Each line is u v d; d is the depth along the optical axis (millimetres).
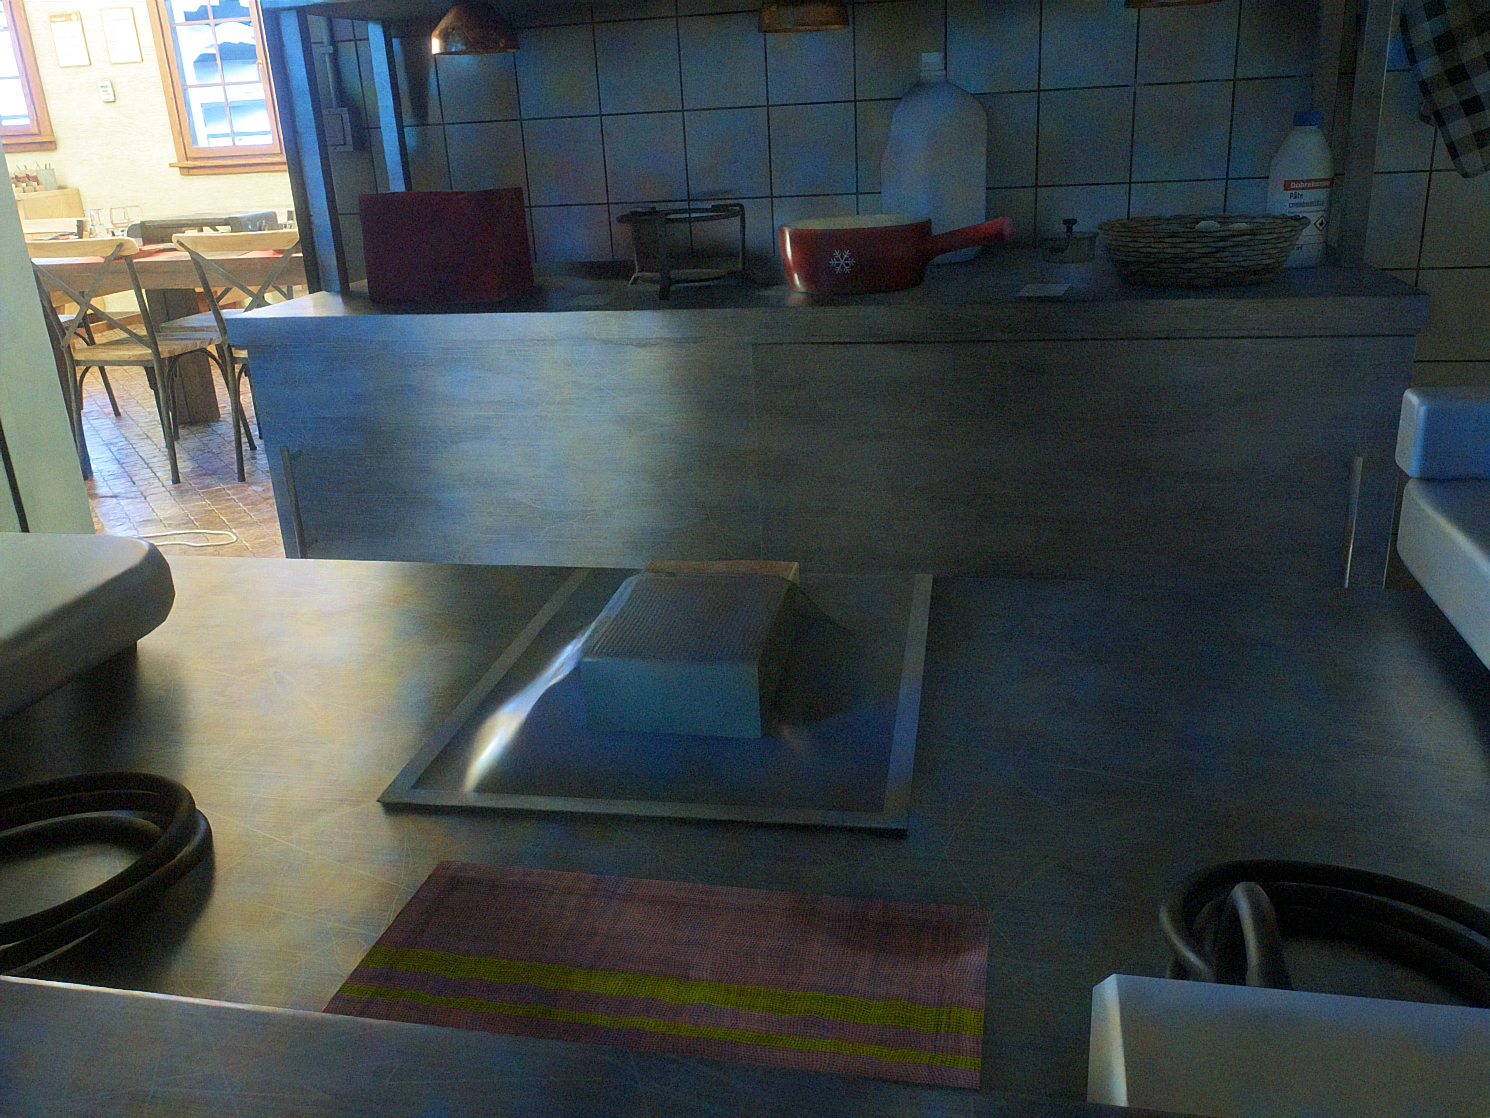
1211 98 1956
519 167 2231
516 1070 154
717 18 2072
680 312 1644
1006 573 1679
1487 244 1943
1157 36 1943
